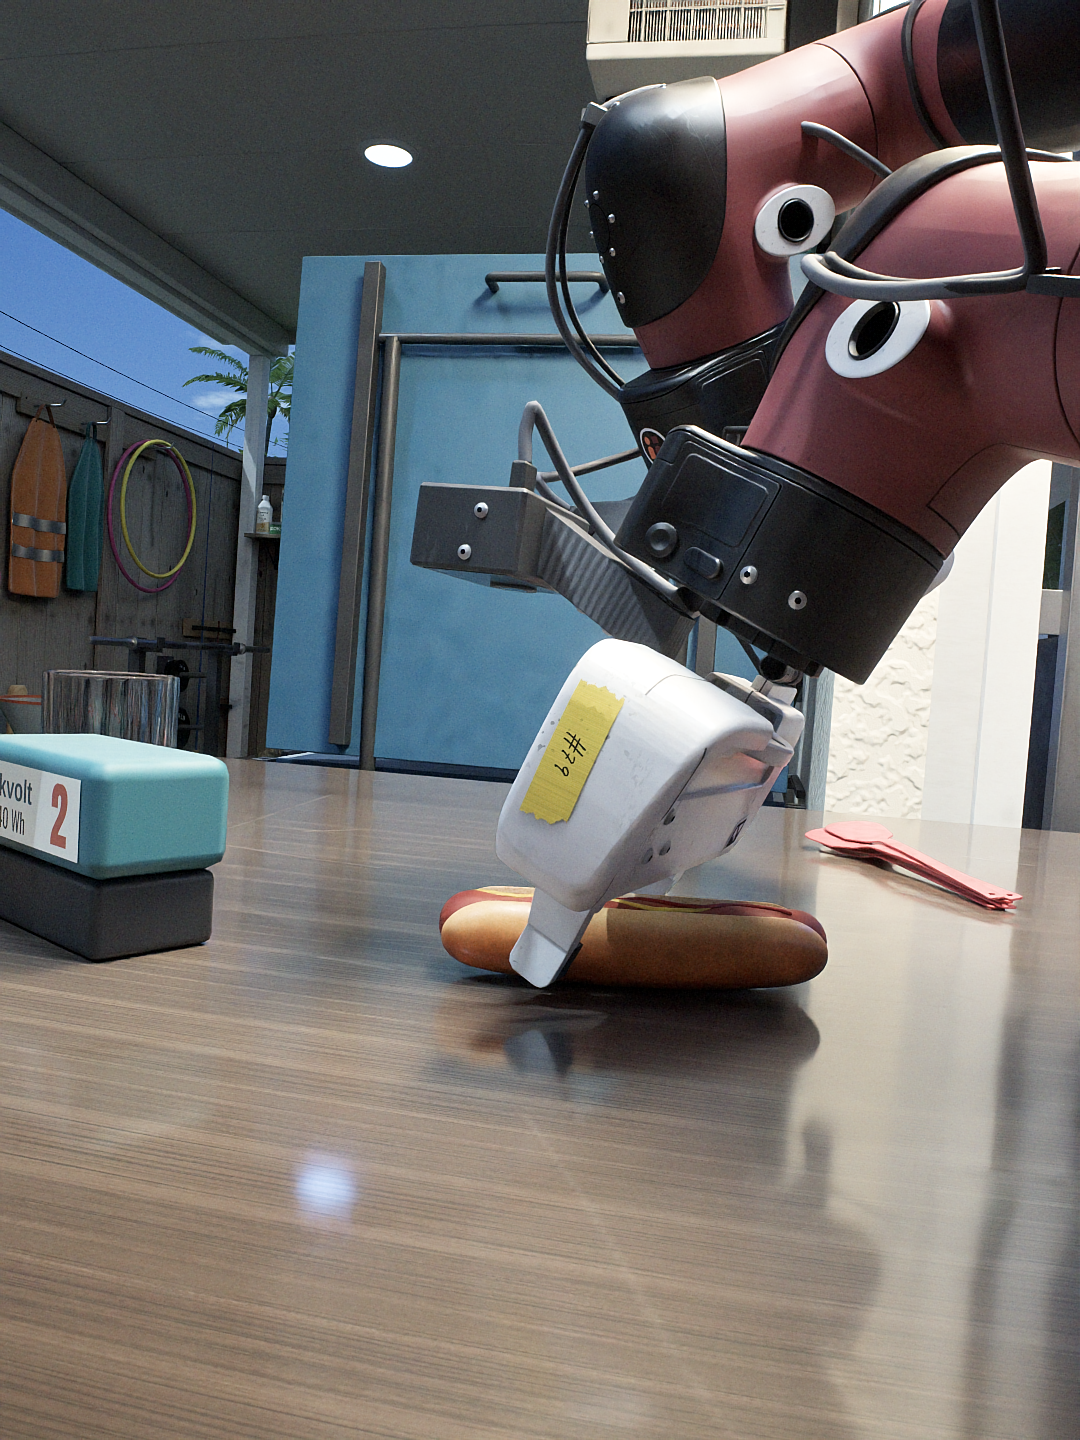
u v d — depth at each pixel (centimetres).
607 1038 34.9
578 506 45.6
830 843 75.4
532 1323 19.3
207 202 367.2
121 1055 30.5
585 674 32.0
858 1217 24.0
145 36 264.7
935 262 31.4
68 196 346.1
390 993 38.0
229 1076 29.6
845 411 33.9
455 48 263.5
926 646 112.4
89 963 38.9
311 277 158.6
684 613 40.8
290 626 159.2
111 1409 16.2
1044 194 28.7
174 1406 16.4
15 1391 16.4
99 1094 27.7
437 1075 30.8
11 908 42.8
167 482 455.9
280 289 454.7
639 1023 36.6
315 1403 16.7
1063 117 43.2
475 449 153.9
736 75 53.0
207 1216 22.2
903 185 33.7
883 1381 18.2
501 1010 37.0
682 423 54.7
